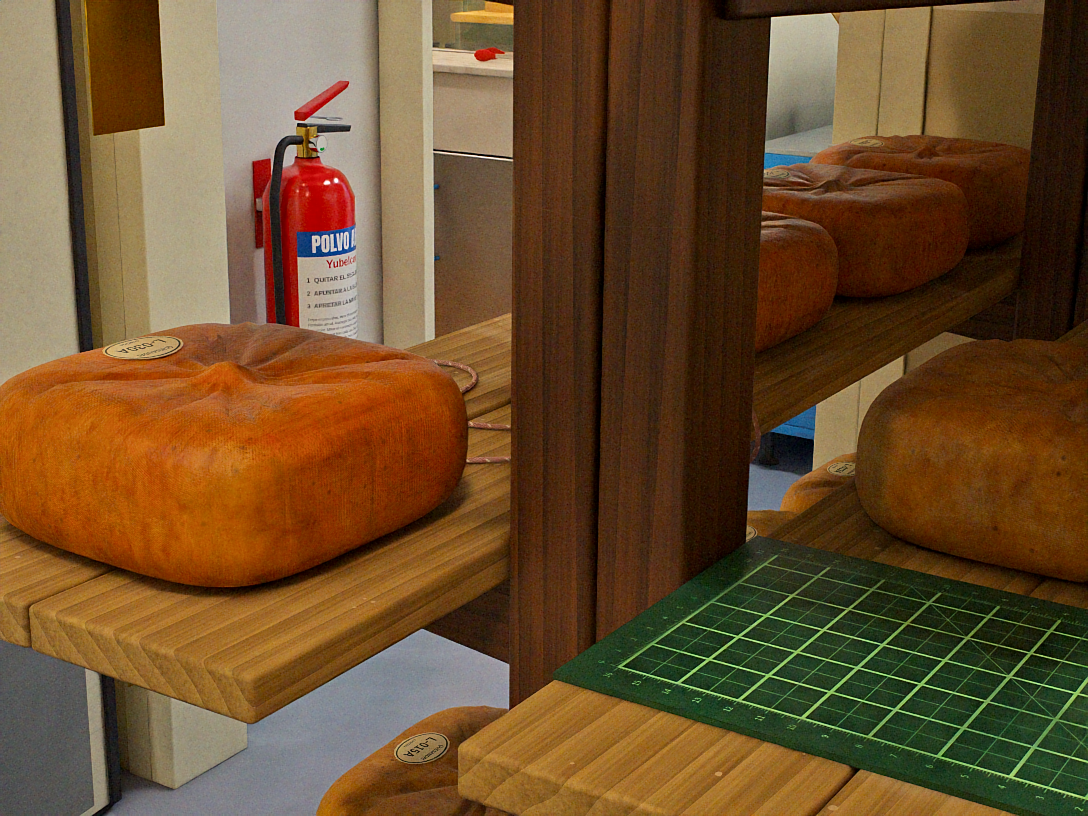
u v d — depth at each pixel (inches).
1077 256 53.78
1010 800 22.37
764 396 40.55
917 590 29.04
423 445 30.87
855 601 28.56
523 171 29.20
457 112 165.63
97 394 29.63
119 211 93.80
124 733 104.43
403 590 29.10
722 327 29.07
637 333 28.74
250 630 27.47
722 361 29.29
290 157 111.03
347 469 29.19
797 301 44.18
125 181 93.01
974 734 24.10
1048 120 53.13
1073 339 46.09
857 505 33.41
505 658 32.73
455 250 169.34
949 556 30.90
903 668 26.12
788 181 53.25
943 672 26.00
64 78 88.04
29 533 30.46
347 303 107.65
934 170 56.35
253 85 107.03
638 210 28.17
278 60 108.58
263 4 106.61
